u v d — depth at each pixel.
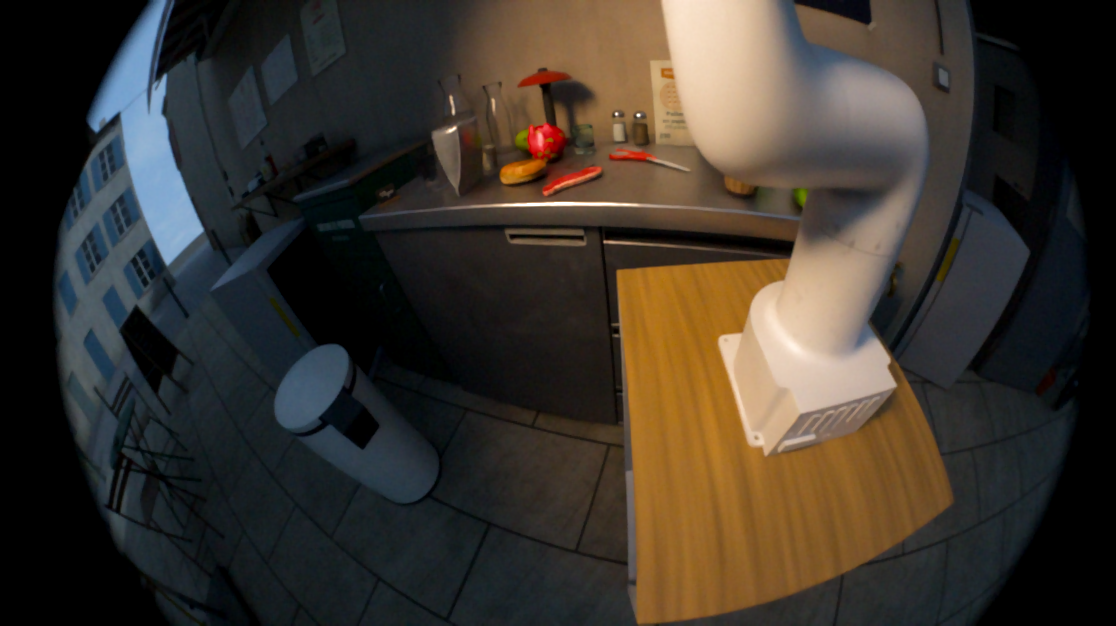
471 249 0.669
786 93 0.082
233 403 1.371
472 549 0.831
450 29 0.726
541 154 0.672
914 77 0.369
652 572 0.172
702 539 0.184
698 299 0.379
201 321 2.535
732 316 0.349
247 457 1.057
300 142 1.183
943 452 0.614
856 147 0.092
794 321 0.206
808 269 0.180
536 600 0.689
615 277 0.607
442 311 0.862
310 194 0.812
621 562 0.765
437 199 0.637
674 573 0.168
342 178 0.785
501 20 0.687
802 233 0.182
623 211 0.487
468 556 0.811
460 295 0.787
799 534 0.163
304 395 0.639
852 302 0.160
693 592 0.153
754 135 0.100
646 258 0.557
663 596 0.156
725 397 0.274
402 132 1.033
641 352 0.332
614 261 0.583
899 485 0.152
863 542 0.133
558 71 0.695
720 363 0.304
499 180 0.656
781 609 0.508
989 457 0.413
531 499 0.964
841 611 0.403
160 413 1.230
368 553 0.786
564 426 1.173
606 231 0.564
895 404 0.211
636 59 0.693
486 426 1.209
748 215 0.423
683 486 0.220
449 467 1.078
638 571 0.175
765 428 0.226
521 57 0.762
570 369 0.856
